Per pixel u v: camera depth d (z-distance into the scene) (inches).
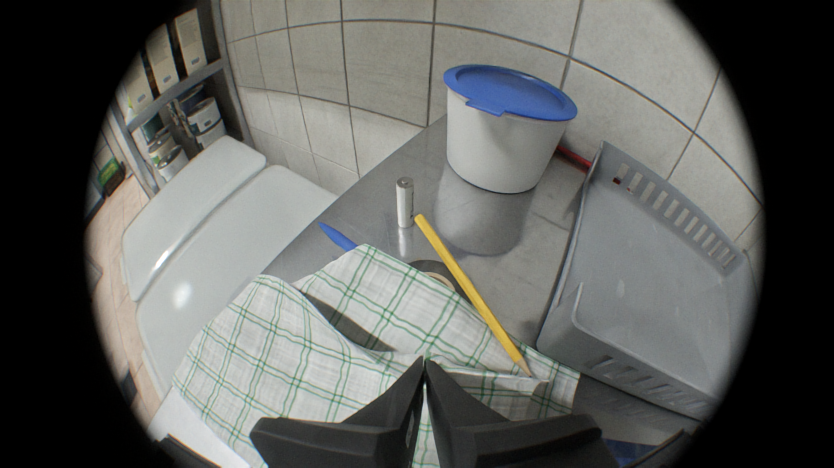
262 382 5.85
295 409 5.56
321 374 6.23
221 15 18.13
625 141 10.62
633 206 11.00
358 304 7.15
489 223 9.95
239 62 23.93
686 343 6.33
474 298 7.06
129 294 35.36
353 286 7.27
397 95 17.31
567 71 10.24
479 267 8.78
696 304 7.39
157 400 23.25
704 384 4.88
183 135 40.15
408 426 2.66
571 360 6.16
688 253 9.29
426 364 4.02
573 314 5.12
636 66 7.51
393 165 11.78
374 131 21.19
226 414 4.81
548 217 10.31
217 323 6.49
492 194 10.91
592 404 5.78
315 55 17.91
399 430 2.21
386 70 16.11
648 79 7.50
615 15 6.30
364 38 14.76
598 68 8.99
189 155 34.21
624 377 5.18
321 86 20.40
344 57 16.93
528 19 9.18
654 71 6.97
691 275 8.42
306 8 14.22
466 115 8.81
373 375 5.87
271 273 8.21
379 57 15.52
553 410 5.52
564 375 6.43
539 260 9.02
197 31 17.81
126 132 14.40
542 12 8.48
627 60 7.63
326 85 20.01
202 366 5.59
